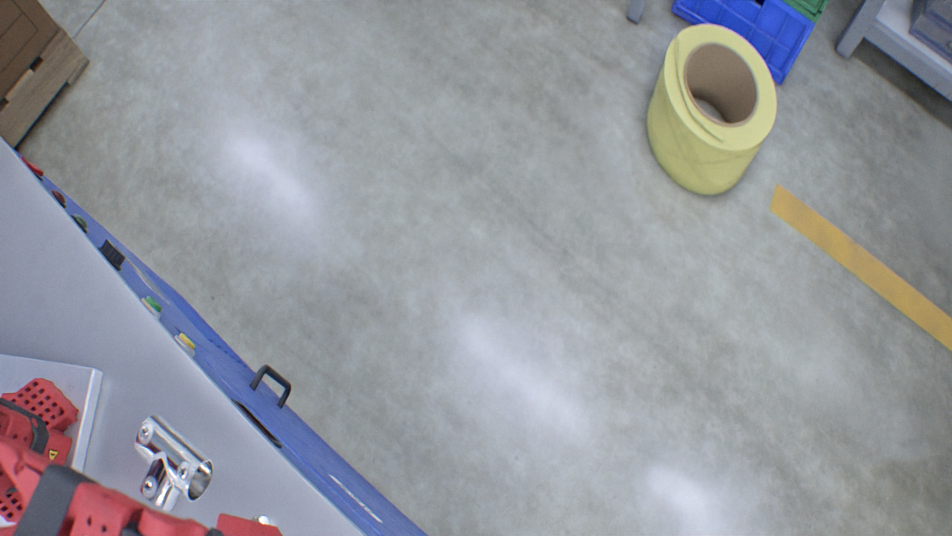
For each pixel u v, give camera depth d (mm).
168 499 428
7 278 513
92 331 498
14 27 1290
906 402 1245
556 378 1258
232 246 1342
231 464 464
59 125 1456
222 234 1352
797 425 1228
